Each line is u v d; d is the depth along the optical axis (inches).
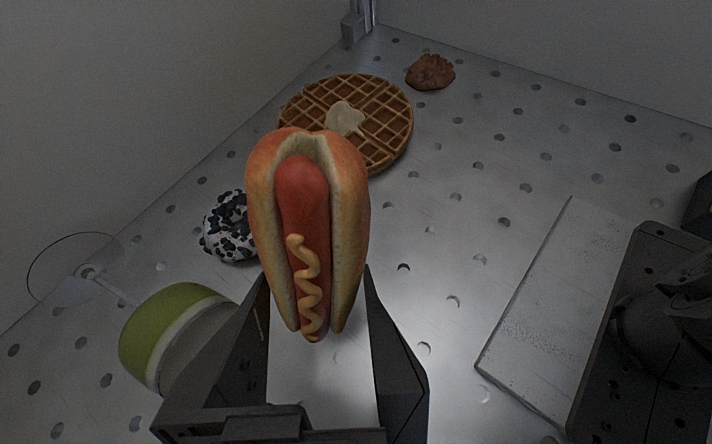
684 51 11.82
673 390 8.32
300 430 4.49
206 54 13.45
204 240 12.49
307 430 4.86
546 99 14.99
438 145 14.68
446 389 9.81
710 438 8.11
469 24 16.16
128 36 11.02
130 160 13.16
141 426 10.39
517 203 12.56
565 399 8.89
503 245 11.80
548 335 9.71
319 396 10.16
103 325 12.28
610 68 13.73
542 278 10.55
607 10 12.32
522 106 14.97
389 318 5.82
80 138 11.40
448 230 12.38
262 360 6.85
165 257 13.42
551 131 14.05
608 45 13.15
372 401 9.90
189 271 12.95
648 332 7.93
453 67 16.89
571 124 14.10
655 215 11.62
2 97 9.37
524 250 11.61
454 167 13.78
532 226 12.02
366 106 15.45
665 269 9.84
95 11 10.03
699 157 12.53
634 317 8.50
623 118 13.90
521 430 9.09
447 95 15.94
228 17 13.40
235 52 14.44
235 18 13.66
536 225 12.02
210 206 14.44
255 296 6.66
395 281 11.66
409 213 12.96
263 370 6.88
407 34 18.81
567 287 10.32
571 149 13.46
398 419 5.09
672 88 12.89
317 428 9.74
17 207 10.96
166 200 14.94
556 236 11.19
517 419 9.22
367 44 18.83
